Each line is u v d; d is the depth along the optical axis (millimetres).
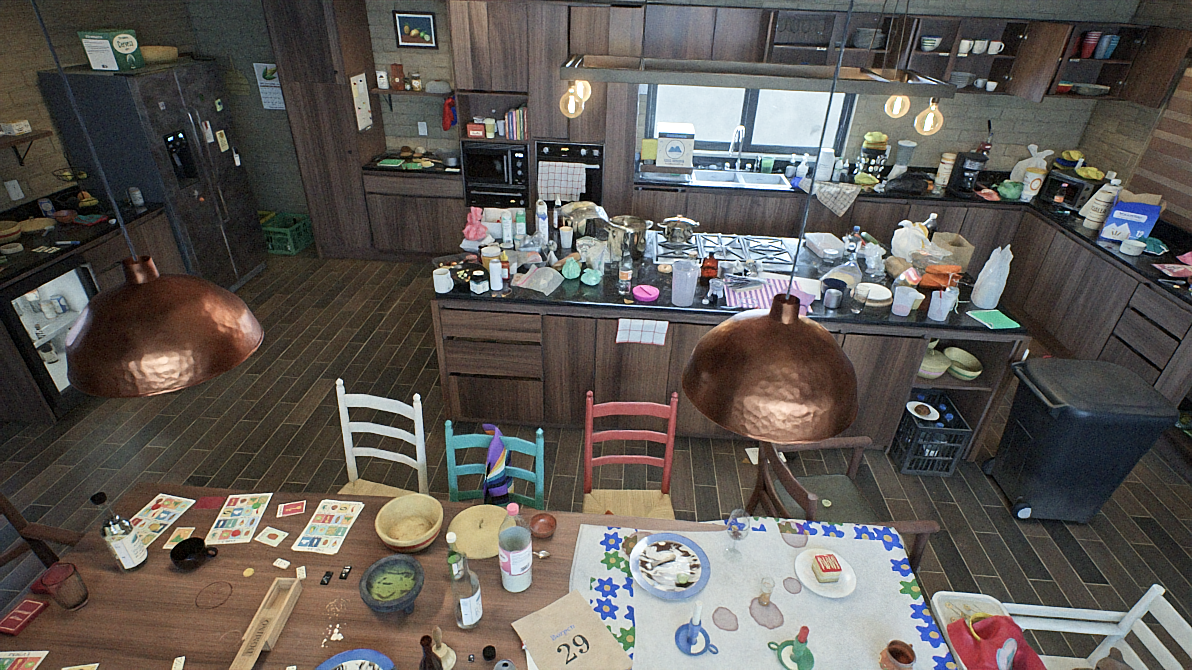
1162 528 3316
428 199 5538
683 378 1343
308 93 5119
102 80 4051
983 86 5226
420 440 2580
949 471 3581
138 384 1220
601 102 4990
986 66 5235
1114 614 1935
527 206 5492
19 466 3413
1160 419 2861
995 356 3472
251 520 2166
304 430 3760
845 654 1814
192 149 4596
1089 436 2954
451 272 3504
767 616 1913
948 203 5259
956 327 3277
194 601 1888
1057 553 3143
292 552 2058
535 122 5125
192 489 2285
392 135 5882
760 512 3313
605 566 2052
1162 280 3873
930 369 3495
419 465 2633
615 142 5169
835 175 5555
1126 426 2897
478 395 3697
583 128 5042
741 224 5474
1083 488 3152
